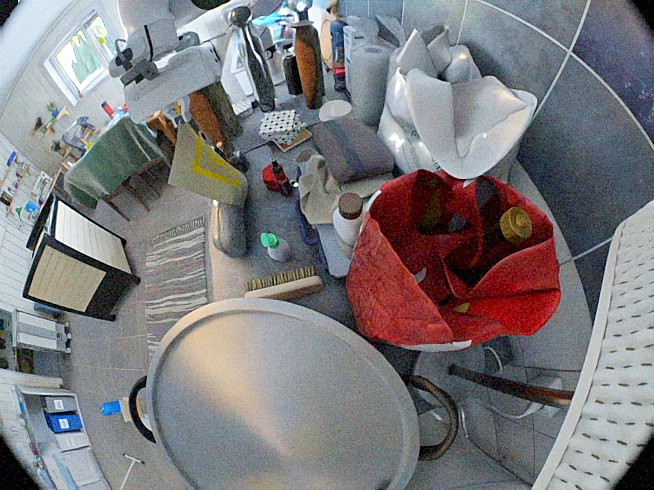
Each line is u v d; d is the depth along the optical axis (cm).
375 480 11.7
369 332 24.7
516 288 15.7
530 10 8.7
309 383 16.9
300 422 15.3
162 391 16.4
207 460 12.8
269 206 52.5
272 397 16.5
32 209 103.8
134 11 11.5
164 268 148.3
